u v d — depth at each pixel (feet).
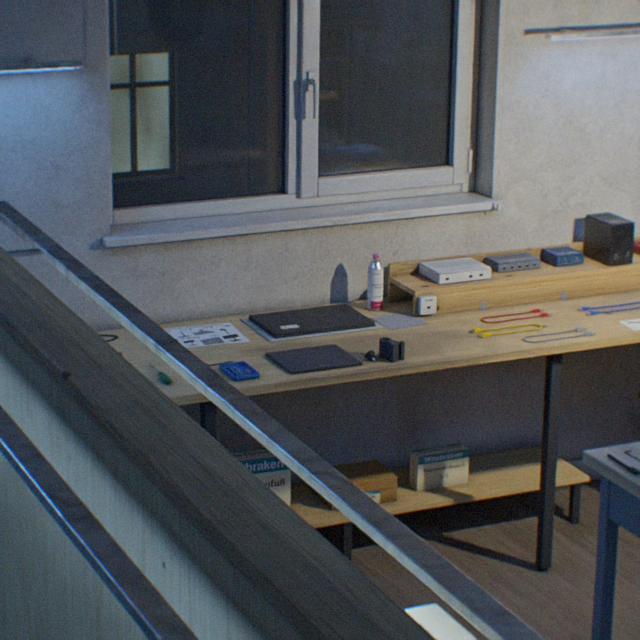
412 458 20.951
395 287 20.731
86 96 18.847
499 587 19.914
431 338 19.484
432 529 21.378
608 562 15.835
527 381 22.126
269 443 8.307
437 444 21.834
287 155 20.467
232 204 20.317
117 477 8.248
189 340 19.301
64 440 8.987
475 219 21.195
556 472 21.557
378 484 20.494
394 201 21.036
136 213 19.873
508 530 21.380
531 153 21.264
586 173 21.657
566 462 21.866
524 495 22.396
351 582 6.643
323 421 21.091
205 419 18.022
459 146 21.232
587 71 21.275
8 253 10.901
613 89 21.491
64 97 18.753
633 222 21.168
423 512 21.853
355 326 19.733
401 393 21.427
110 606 8.579
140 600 6.717
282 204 20.572
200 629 7.435
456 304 20.389
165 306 19.866
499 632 6.514
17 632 10.331
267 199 20.478
